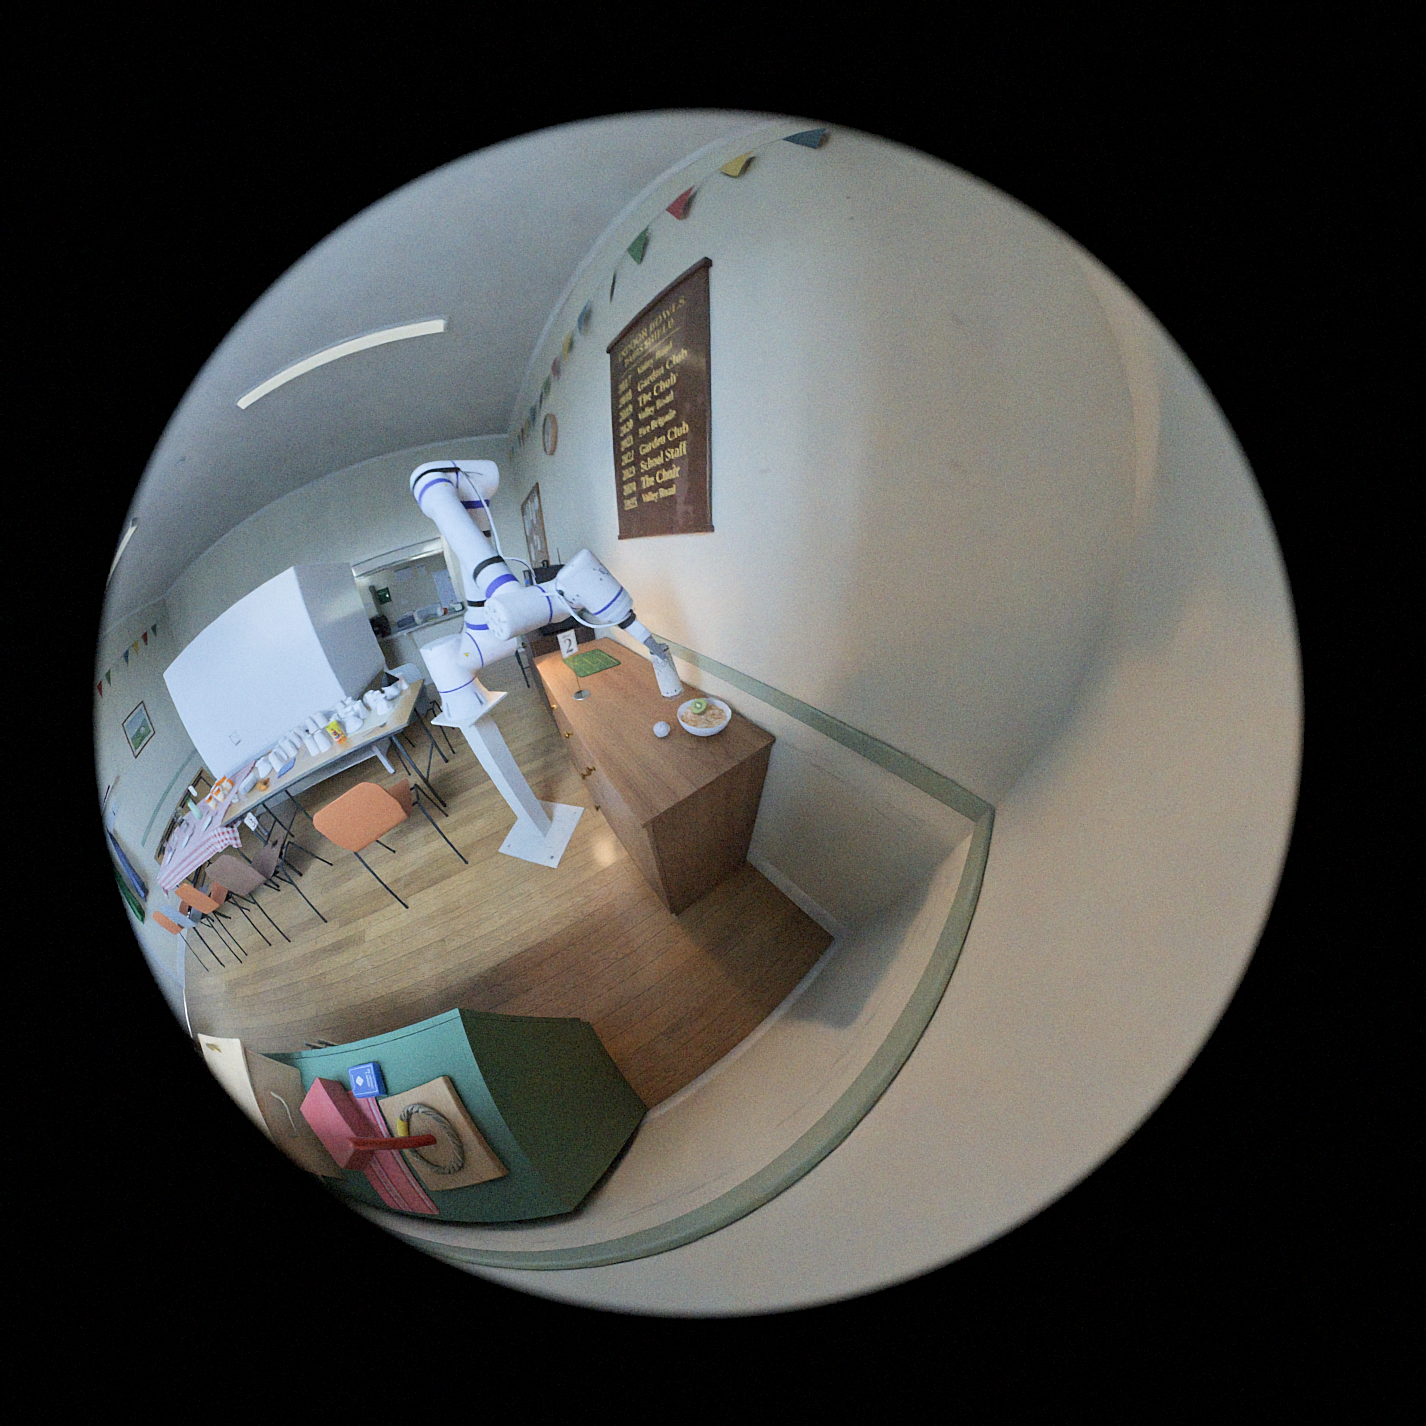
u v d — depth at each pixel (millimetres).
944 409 218
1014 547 249
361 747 979
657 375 555
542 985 780
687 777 698
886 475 353
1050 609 237
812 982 729
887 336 189
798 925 1020
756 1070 377
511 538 3106
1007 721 345
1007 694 335
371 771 1678
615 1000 773
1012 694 327
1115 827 85
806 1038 373
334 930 609
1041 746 300
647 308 401
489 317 514
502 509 2835
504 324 630
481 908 1007
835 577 524
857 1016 305
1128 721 103
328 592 1081
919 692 472
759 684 810
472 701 870
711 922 1057
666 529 843
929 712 467
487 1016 312
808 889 1012
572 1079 343
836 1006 410
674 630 1087
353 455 1095
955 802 451
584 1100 298
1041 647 267
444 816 1428
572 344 760
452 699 821
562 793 1668
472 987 698
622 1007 753
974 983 150
